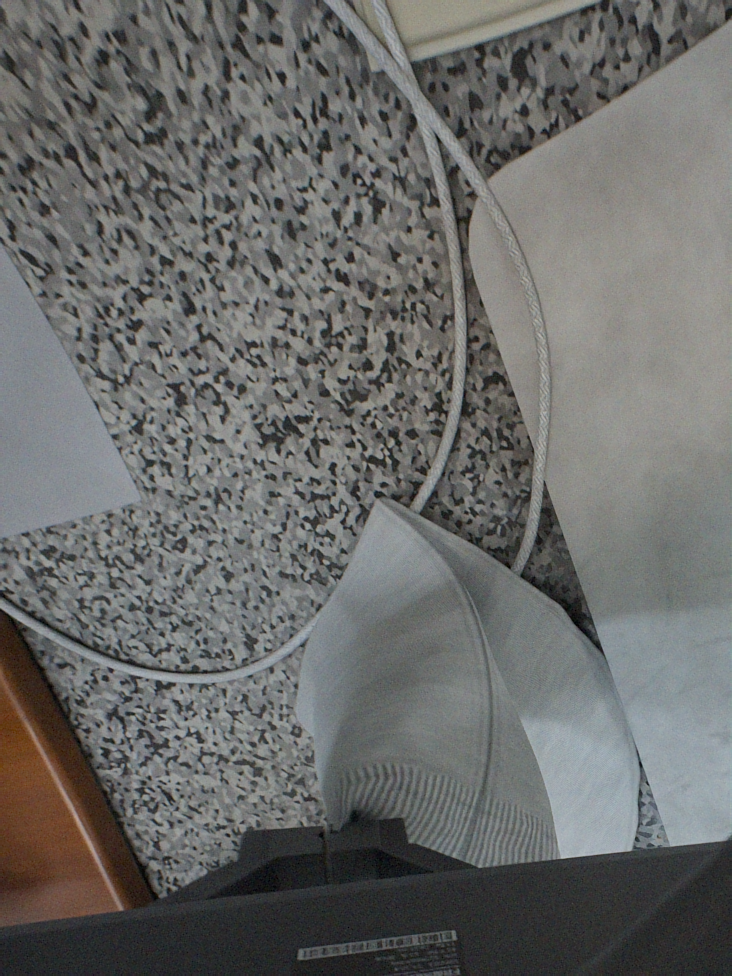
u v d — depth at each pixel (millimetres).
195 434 286
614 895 137
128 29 255
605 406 238
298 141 250
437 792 201
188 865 345
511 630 270
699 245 221
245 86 250
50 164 271
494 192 230
